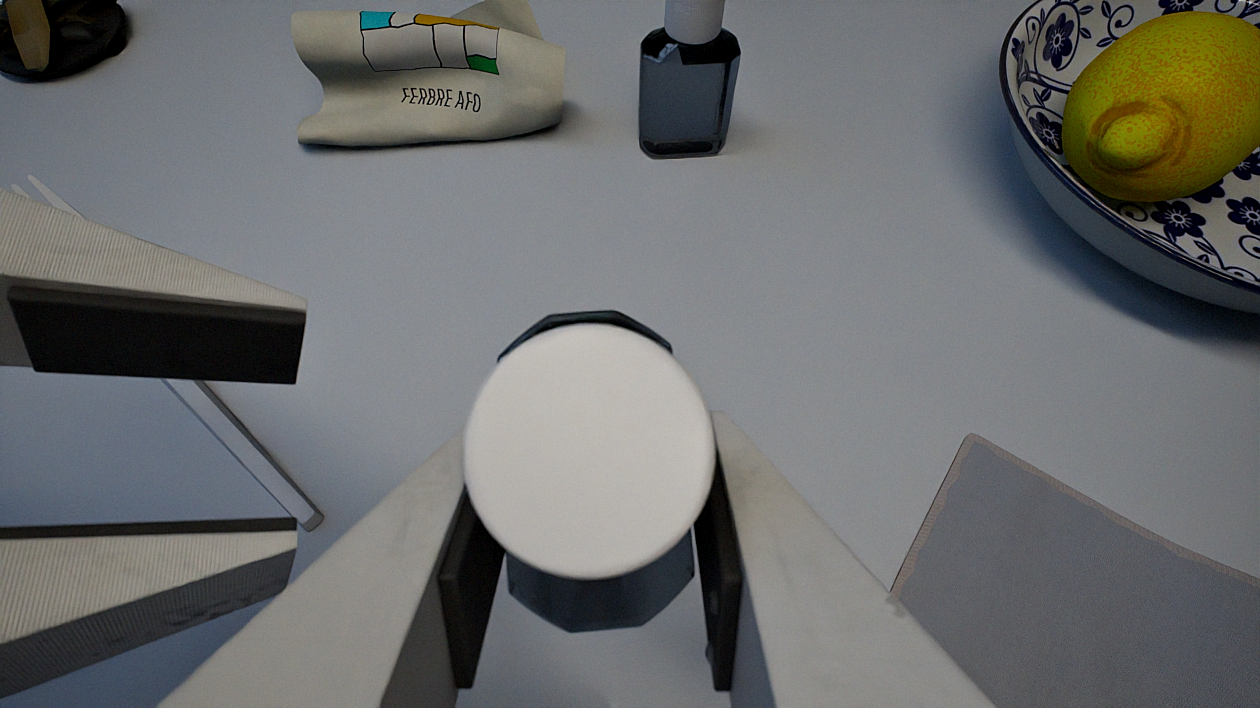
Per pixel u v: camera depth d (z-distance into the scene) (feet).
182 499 0.792
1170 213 0.990
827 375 0.883
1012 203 1.043
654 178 1.068
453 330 0.918
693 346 0.905
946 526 0.773
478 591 0.254
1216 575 0.733
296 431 0.839
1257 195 1.010
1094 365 0.892
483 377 0.880
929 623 0.719
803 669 0.180
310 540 0.768
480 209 1.033
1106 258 0.987
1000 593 0.734
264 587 0.269
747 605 0.212
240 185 1.058
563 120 1.138
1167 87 0.819
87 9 1.253
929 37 1.264
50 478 0.805
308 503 0.772
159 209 1.032
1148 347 0.907
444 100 1.072
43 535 0.216
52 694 0.684
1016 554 0.756
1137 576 0.744
